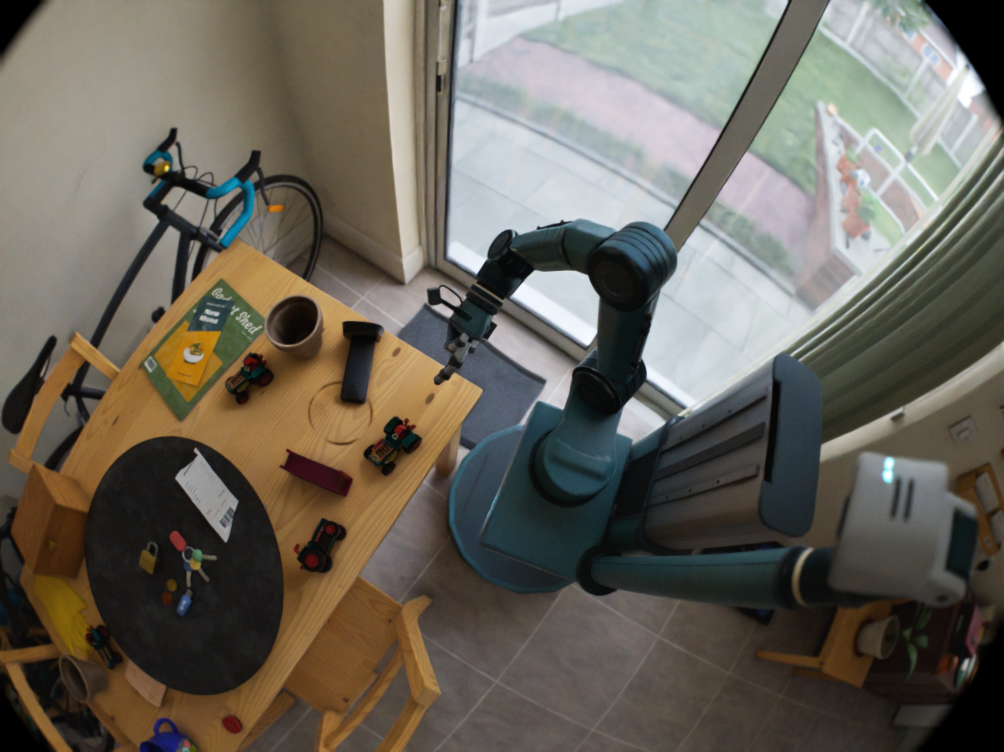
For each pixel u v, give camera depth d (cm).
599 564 59.7
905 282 46.7
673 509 48.6
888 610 86.5
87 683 34.9
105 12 35.7
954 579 7.7
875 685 84.8
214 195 75.7
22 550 38.1
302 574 62.2
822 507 107.2
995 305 27.5
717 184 75.1
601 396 62.7
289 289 84.1
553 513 67.5
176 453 61.2
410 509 138.4
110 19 39.0
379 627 83.8
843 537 12.8
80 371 71.1
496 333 169.0
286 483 68.2
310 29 84.1
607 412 65.6
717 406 48.2
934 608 64.3
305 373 76.9
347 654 80.0
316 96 109.0
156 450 60.6
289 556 63.1
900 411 66.1
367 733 102.9
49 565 42.5
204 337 77.0
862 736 87.4
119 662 44.8
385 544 132.7
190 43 68.4
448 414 76.4
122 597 49.3
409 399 76.9
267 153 126.2
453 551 134.0
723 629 126.3
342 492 66.8
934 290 40.7
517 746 105.4
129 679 43.7
